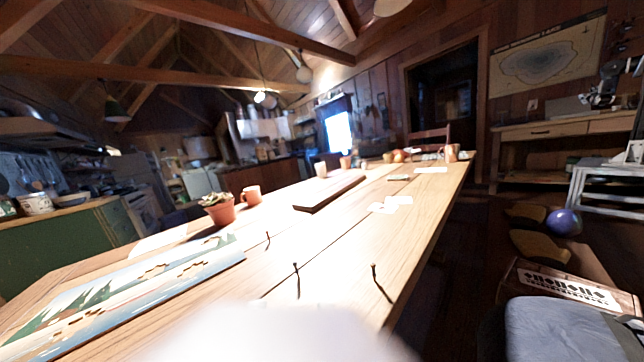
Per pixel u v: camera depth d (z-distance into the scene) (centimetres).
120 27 282.2
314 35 329.9
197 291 31.1
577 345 18.7
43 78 213.4
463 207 178.7
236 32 176.6
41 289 40.8
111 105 204.3
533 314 24.1
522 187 195.3
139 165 340.4
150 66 442.8
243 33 180.2
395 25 251.6
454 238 134.0
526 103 180.7
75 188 201.3
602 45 136.7
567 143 167.5
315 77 408.6
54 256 116.8
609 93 101.9
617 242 96.9
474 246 120.9
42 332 26.4
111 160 312.7
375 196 63.6
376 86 306.4
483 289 48.8
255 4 307.8
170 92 534.3
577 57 147.8
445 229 148.1
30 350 23.4
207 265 38.2
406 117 281.4
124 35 288.2
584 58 145.2
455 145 88.1
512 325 24.5
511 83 184.2
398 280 25.5
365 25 280.8
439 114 484.1
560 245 57.5
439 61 344.5
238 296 28.3
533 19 159.5
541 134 151.9
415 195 56.9
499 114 199.6
